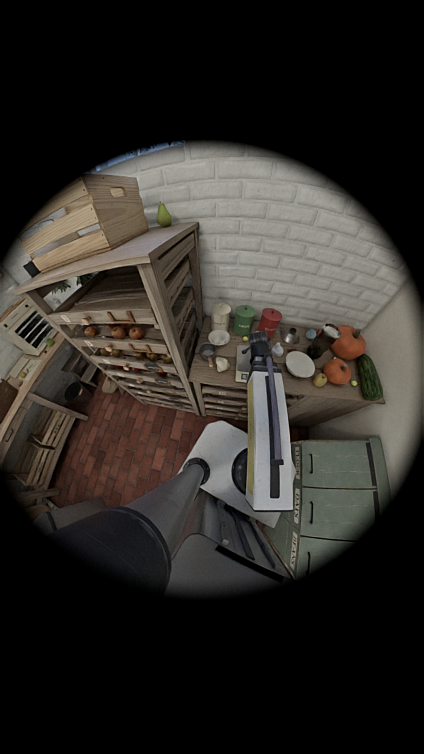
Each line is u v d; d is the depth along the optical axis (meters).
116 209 0.298
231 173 0.349
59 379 1.547
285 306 0.824
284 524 0.675
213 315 0.812
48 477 1.023
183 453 1.342
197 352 0.836
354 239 0.412
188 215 0.508
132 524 0.052
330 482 0.563
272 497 0.244
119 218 0.321
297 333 0.878
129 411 1.604
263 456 0.295
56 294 0.996
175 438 1.424
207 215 0.500
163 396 1.176
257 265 0.657
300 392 0.661
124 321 0.462
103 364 0.920
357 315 0.708
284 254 0.575
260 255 0.610
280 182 0.341
